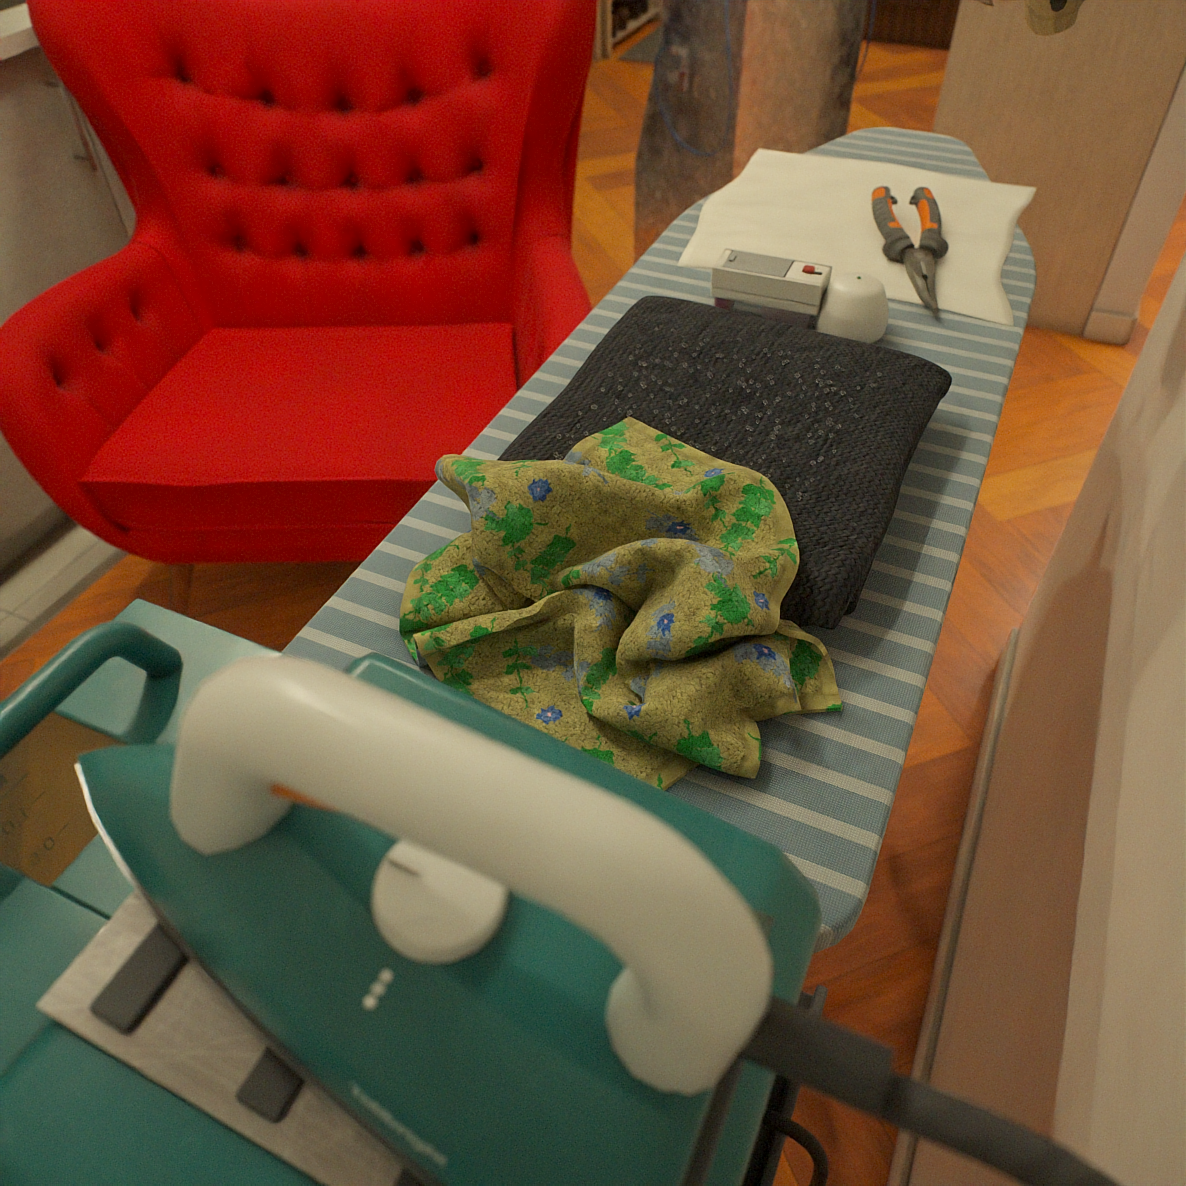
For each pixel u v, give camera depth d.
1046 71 2.209
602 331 0.881
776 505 0.600
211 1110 0.286
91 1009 0.296
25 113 1.684
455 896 0.264
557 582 0.597
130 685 0.414
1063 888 0.818
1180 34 2.063
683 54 2.092
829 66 2.238
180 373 1.703
